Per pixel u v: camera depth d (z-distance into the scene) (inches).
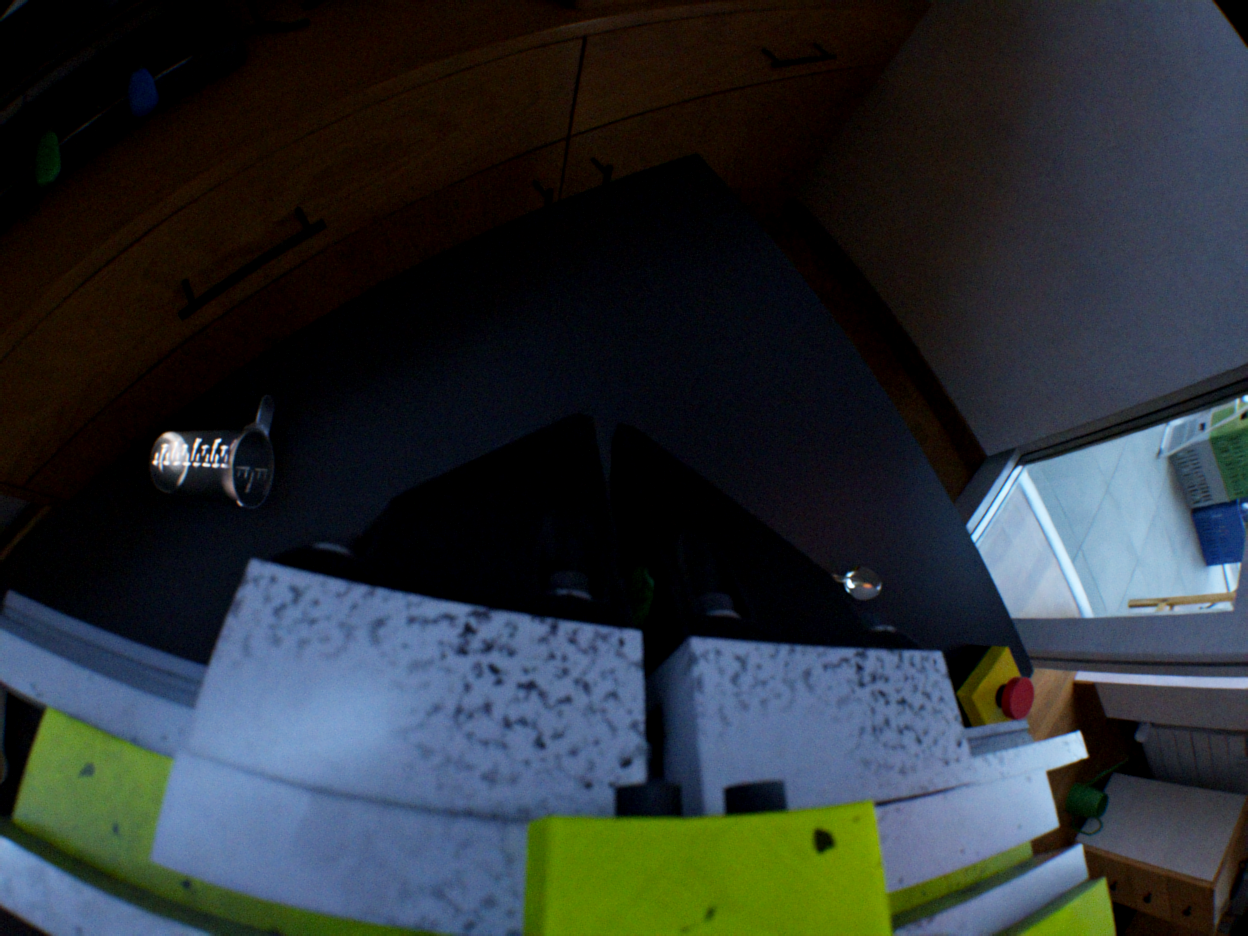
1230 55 10.43
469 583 2.14
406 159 16.87
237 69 12.20
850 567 16.88
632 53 18.20
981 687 14.65
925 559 17.58
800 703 2.08
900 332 51.78
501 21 14.49
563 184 25.00
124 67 9.73
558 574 2.37
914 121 35.34
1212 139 15.13
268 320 19.19
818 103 31.34
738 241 18.93
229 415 14.00
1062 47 20.55
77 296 10.59
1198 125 15.49
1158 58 15.09
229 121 11.72
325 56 12.88
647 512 3.16
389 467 14.74
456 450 15.23
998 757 2.58
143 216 10.65
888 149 39.50
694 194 19.08
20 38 6.15
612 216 18.08
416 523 2.39
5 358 9.44
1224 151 14.79
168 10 8.51
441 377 15.61
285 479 14.02
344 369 15.06
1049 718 49.39
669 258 18.11
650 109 22.85
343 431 14.68
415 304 15.94
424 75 13.73
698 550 3.03
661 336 17.32
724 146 30.74
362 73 12.93
